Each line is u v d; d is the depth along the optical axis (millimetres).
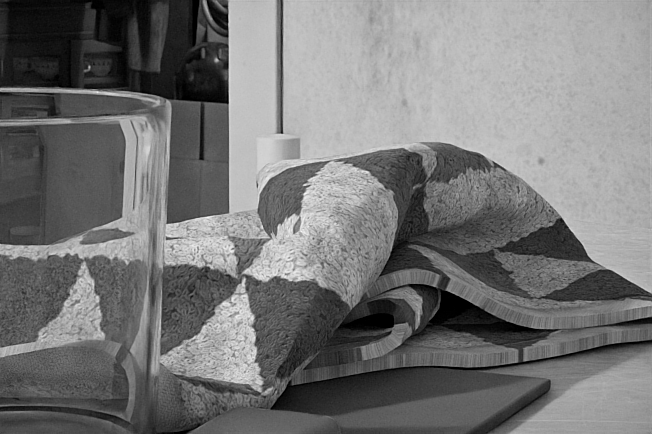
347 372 533
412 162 584
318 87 1373
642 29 1184
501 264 639
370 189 558
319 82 1371
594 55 1210
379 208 553
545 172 1246
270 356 495
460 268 609
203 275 519
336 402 504
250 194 1422
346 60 1351
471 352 560
